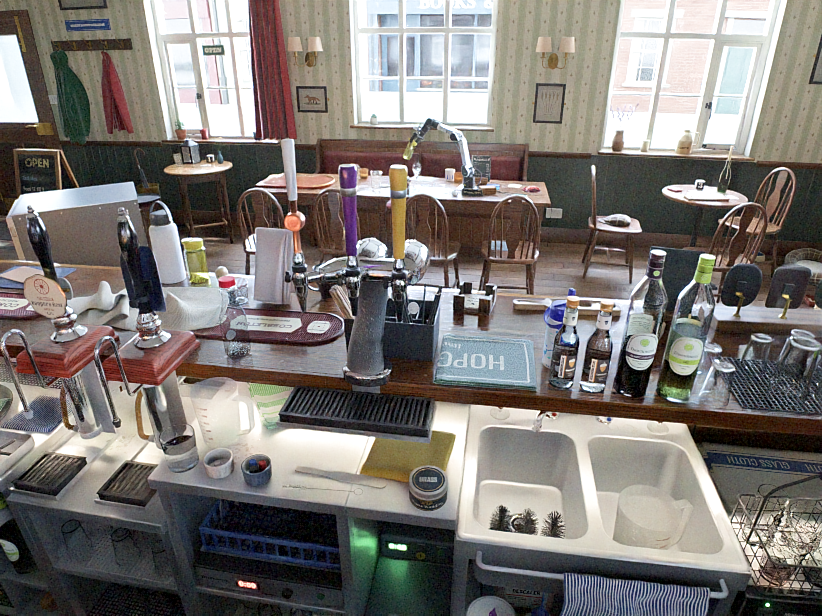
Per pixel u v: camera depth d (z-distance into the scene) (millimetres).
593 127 4799
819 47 4223
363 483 1252
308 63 4932
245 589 1440
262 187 4289
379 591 1552
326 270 1175
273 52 4766
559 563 1171
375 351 1292
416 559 1654
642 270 4673
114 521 1363
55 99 5455
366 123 5183
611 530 1452
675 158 4800
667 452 1490
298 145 5281
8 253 5066
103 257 3710
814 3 4114
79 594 1697
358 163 5177
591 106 4726
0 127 5707
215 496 1254
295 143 5298
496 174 5015
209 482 1257
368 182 4429
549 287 4346
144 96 5326
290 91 4950
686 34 4454
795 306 1560
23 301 1728
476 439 1489
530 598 1670
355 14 4800
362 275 1175
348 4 4674
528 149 4848
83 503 1398
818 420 1194
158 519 1355
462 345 1476
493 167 4991
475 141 5019
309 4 4722
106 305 1672
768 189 4458
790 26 4211
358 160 5163
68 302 1728
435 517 1169
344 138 5201
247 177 5534
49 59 5307
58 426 1589
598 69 4587
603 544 1172
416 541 1620
